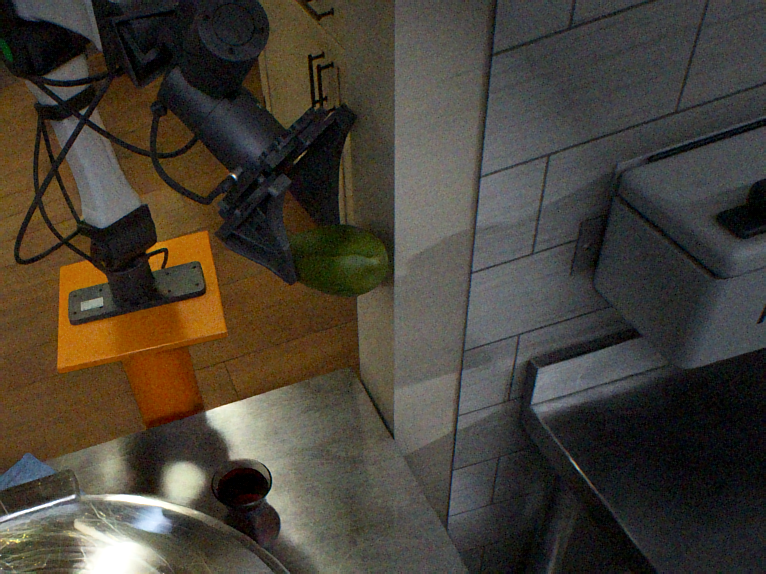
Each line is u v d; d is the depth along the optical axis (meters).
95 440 2.222
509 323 0.756
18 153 3.484
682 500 0.721
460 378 0.808
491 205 0.651
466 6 0.531
